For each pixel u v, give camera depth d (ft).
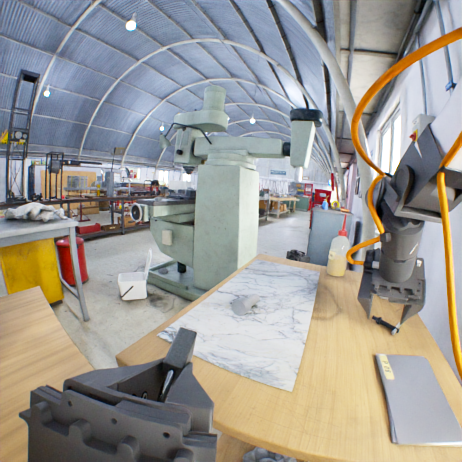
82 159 23.823
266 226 19.889
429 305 1.935
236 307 1.137
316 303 1.360
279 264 2.092
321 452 0.385
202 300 1.275
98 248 8.678
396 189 0.647
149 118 27.357
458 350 0.325
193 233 5.898
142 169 35.484
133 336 3.803
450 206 0.549
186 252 6.086
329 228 8.254
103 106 19.984
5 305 0.542
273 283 1.633
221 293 1.388
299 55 7.972
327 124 10.705
